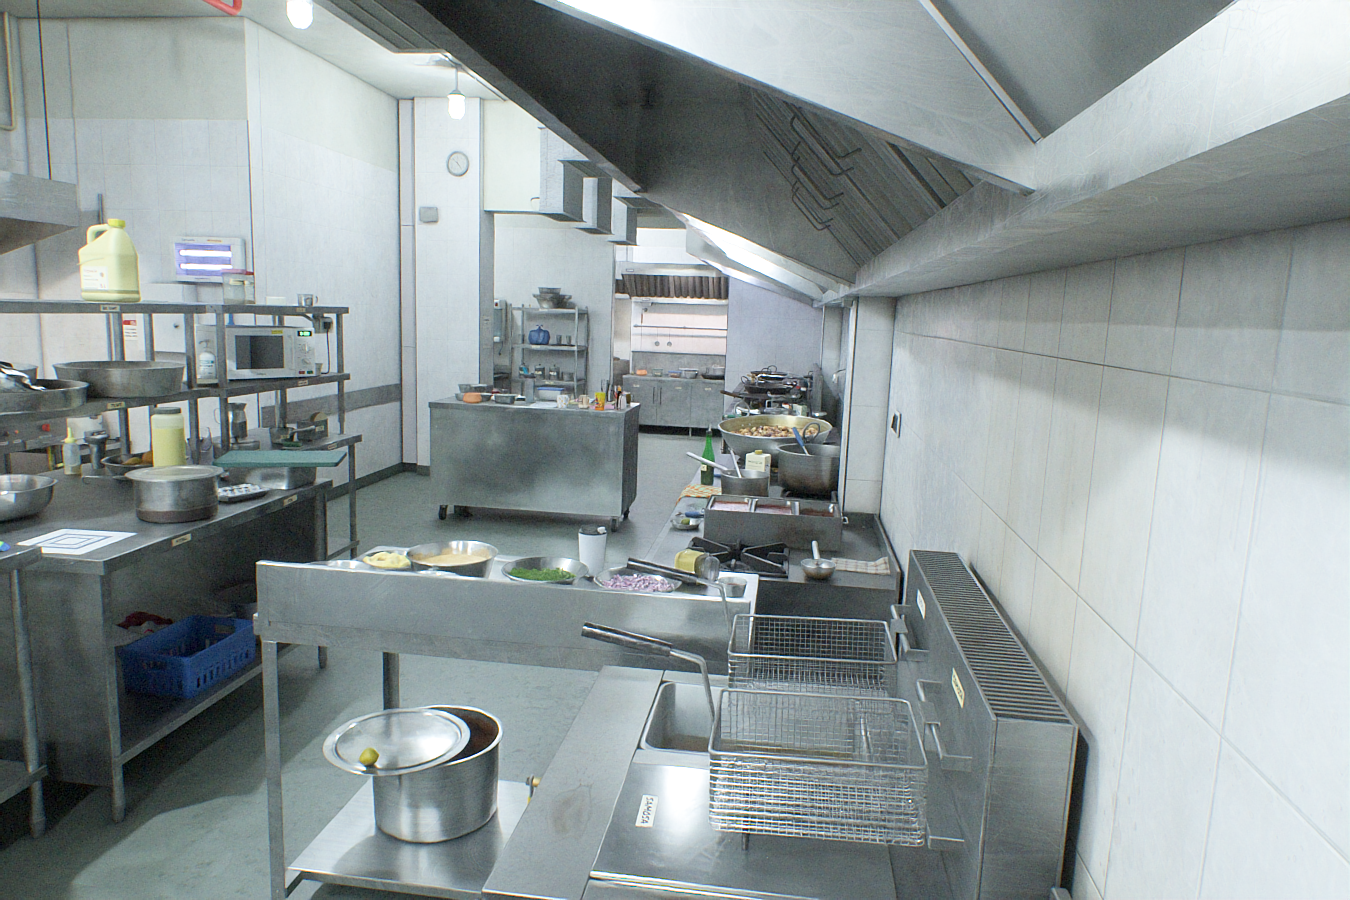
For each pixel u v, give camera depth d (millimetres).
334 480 7355
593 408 6560
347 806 2715
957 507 2001
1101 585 1080
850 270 2826
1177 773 851
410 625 2165
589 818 1388
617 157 2601
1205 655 809
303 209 6662
